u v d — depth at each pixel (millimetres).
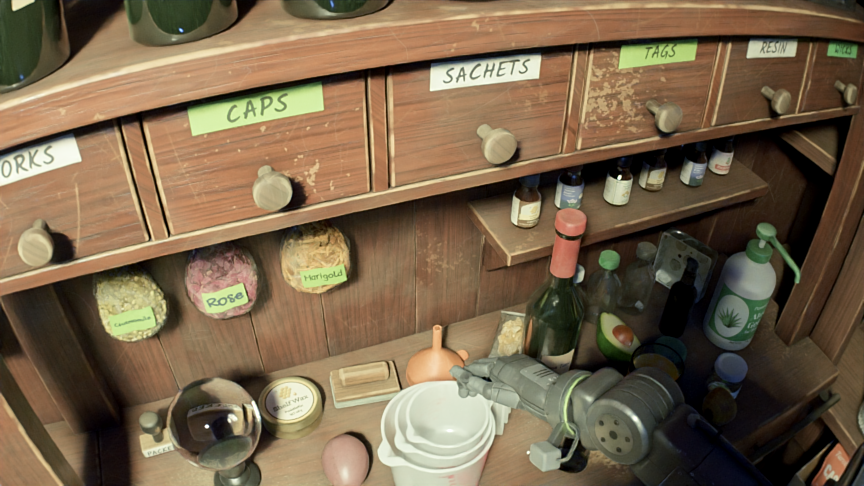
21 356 717
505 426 836
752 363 912
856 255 822
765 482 438
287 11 383
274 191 408
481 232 901
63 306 678
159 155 394
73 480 526
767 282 855
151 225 421
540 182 889
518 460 791
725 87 558
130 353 787
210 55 343
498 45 412
